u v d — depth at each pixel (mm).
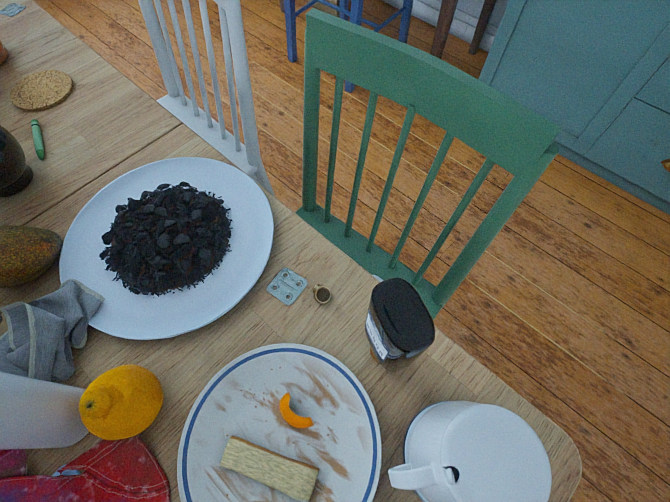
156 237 449
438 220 1381
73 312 401
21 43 680
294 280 450
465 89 435
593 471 996
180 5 2070
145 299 432
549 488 256
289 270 457
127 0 2095
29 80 621
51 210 502
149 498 344
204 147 556
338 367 384
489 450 263
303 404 379
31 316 378
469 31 1850
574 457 361
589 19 1141
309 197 814
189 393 390
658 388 1097
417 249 1323
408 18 1739
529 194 1438
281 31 1950
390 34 1936
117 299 432
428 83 468
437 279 1267
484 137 459
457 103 456
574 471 355
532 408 382
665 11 1012
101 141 562
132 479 351
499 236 1348
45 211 504
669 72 1086
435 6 1886
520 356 1142
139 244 454
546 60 1305
